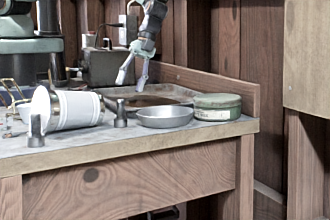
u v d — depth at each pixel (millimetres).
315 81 997
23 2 1324
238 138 1178
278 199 1248
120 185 1012
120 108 1063
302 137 1084
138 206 1042
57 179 933
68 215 953
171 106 1175
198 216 1629
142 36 1121
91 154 942
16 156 862
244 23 1406
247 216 1204
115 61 1618
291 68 1063
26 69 1332
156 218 1288
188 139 1073
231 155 1183
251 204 1208
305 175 1103
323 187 1145
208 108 1130
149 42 1103
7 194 860
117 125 1062
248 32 1391
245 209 1197
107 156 962
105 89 1449
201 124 1110
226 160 1175
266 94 1331
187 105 1238
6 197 860
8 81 1310
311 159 1110
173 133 1048
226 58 1504
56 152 902
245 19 1400
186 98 1432
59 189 937
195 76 1445
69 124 1006
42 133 978
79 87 1591
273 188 1326
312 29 996
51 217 934
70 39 3002
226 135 1137
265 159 1352
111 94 1457
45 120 971
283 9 1244
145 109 1138
